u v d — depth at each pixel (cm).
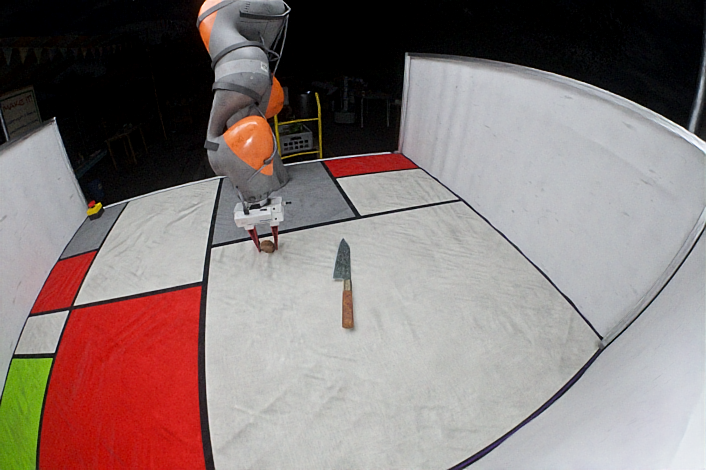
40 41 82.3
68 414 26.7
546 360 44.8
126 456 25.7
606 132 38.5
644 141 29.5
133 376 39.7
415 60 101.9
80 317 48.1
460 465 30.9
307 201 95.9
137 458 26.3
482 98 74.6
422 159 120.7
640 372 12.3
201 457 30.3
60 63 173.8
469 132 86.1
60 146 66.8
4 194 35.4
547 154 57.5
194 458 29.8
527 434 26.8
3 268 33.8
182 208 93.2
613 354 30.3
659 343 12.5
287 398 41.8
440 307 58.8
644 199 33.0
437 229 83.3
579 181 49.9
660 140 25.5
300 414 39.5
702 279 10.4
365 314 57.6
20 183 43.7
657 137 26.0
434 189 105.5
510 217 77.6
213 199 98.2
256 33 50.7
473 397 41.0
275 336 52.4
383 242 77.7
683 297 13.9
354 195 99.7
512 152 70.0
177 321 52.9
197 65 1097.8
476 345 50.2
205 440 33.0
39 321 42.3
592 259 49.6
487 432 35.0
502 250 75.1
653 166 29.0
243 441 34.2
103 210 93.2
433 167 113.7
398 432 36.9
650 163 29.6
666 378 7.3
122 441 27.8
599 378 24.1
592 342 45.9
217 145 51.5
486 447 32.7
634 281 37.5
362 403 41.5
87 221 87.5
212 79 1394.8
